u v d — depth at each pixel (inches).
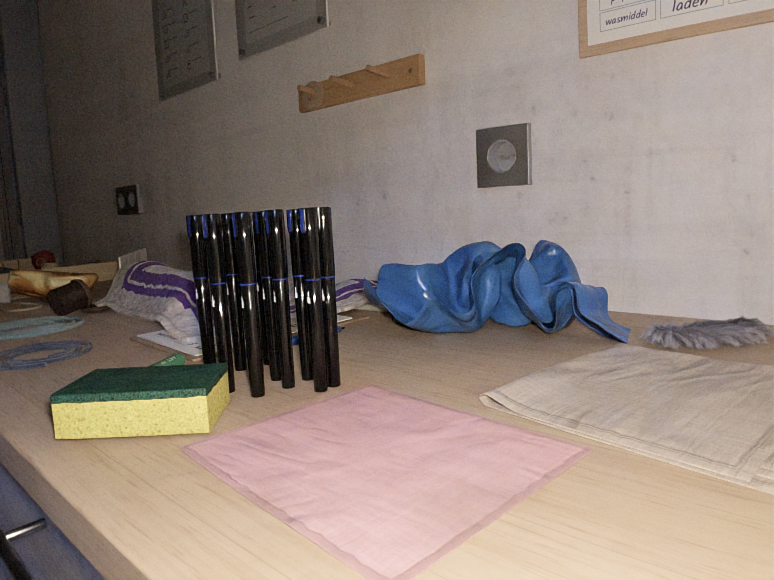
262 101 42.33
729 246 22.77
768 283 21.97
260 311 19.64
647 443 11.75
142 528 9.64
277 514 9.85
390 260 35.78
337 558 8.55
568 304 21.75
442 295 24.36
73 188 71.95
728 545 8.26
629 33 23.94
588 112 25.96
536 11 26.89
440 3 30.50
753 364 16.24
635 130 24.65
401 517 9.59
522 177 28.31
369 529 9.27
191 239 18.04
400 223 34.77
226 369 15.93
